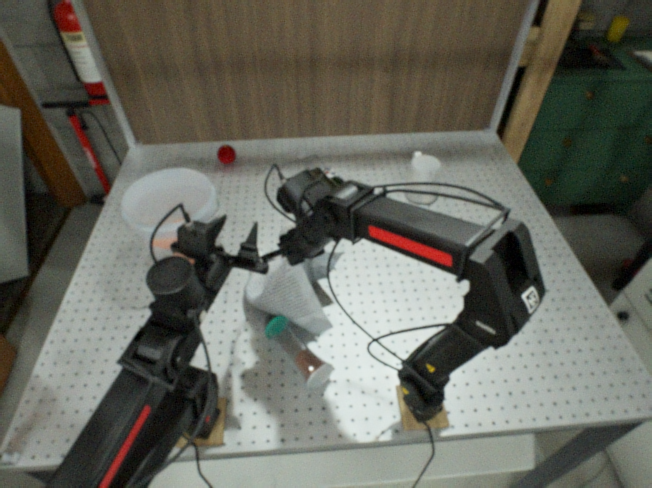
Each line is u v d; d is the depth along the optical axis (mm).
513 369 815
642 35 1896
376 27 1141
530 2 1108
